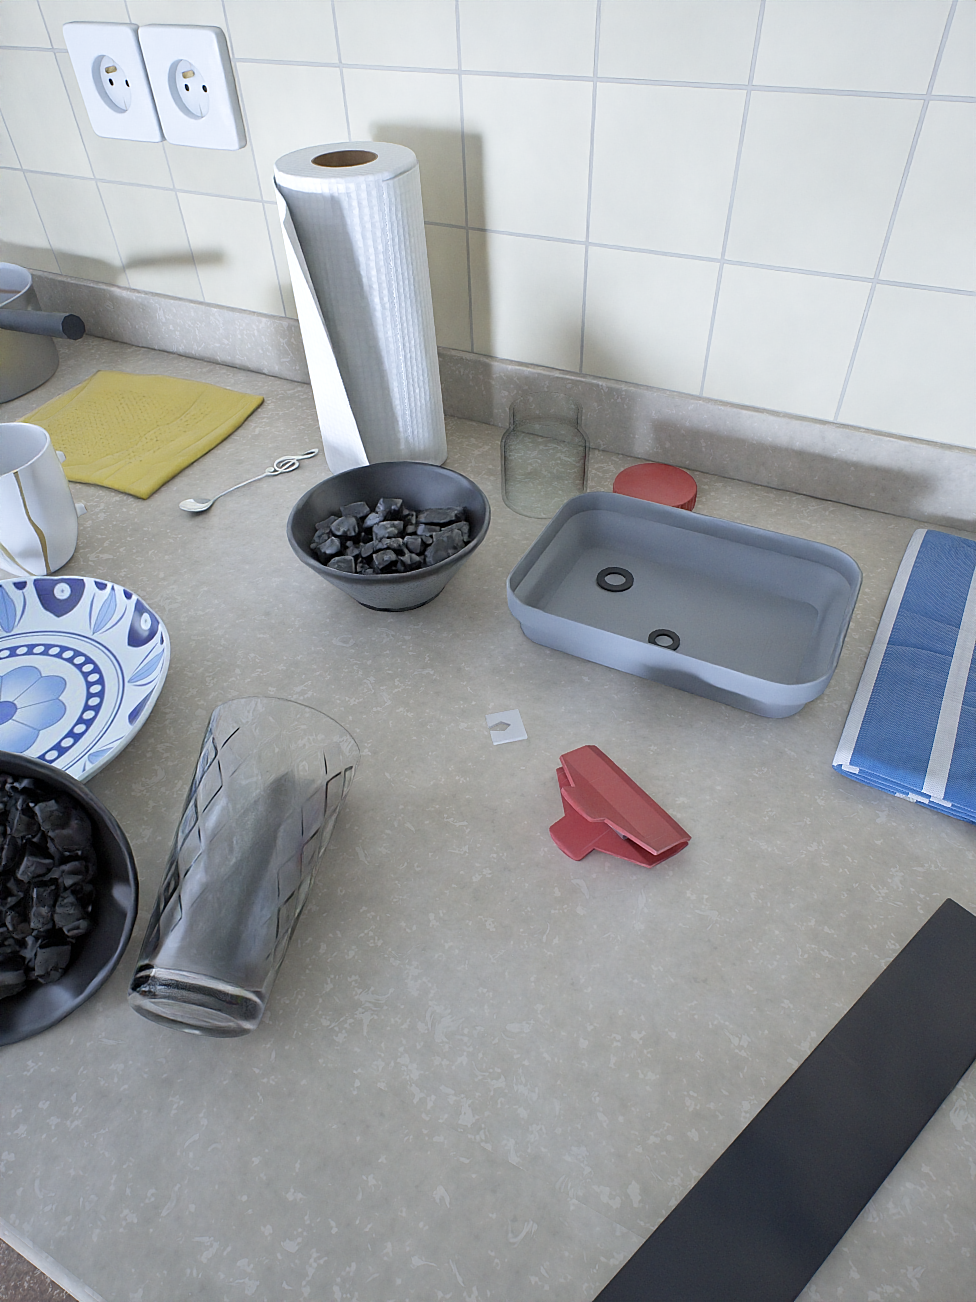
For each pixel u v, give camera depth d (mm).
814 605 544
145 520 652
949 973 365
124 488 677
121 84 700
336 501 584
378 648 536
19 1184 323
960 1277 292
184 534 636
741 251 560
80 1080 350
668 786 449
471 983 374
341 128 636
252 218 727
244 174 702
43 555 580
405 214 549
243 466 705
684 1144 325
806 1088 334
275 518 647
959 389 551
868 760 438
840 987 367
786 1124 325
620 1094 339
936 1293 289
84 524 651
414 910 401
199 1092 345
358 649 536
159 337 866
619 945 385
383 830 435
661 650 469
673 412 649
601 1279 295
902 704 469
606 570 575
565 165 577
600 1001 366
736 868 411
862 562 581
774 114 502
